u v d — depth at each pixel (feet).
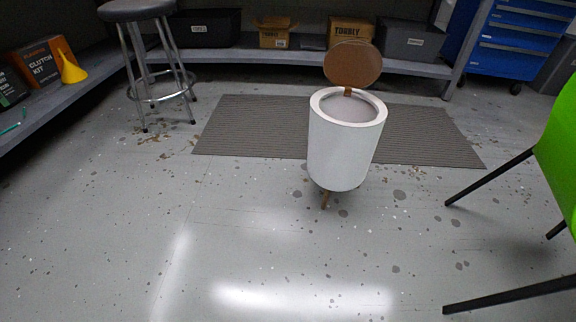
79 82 4.116
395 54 5.243
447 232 2.826
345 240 2.738
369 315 2.148
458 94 5.706
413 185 3.386
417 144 4.059
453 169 3.664
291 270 2.463
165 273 2.346
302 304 2.215
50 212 2.762
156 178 3.292
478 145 4.171
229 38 5.243
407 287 2.343
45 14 4.605
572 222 1.347
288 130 4.180
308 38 6.136
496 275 2.416
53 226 2.621
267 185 3.294
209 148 3.771
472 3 5.065
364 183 3.384
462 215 3.017
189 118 4.396
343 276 2.430
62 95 3.739
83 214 2.780
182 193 3.125
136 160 3.539
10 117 3.218
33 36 4.427
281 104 4.794
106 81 5.596
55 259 2.331
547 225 2.907
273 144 3.897
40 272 2.213
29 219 2.662
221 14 5.729
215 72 5.928
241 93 5.123
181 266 2.416
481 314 2.128
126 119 4.347
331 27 5.114
